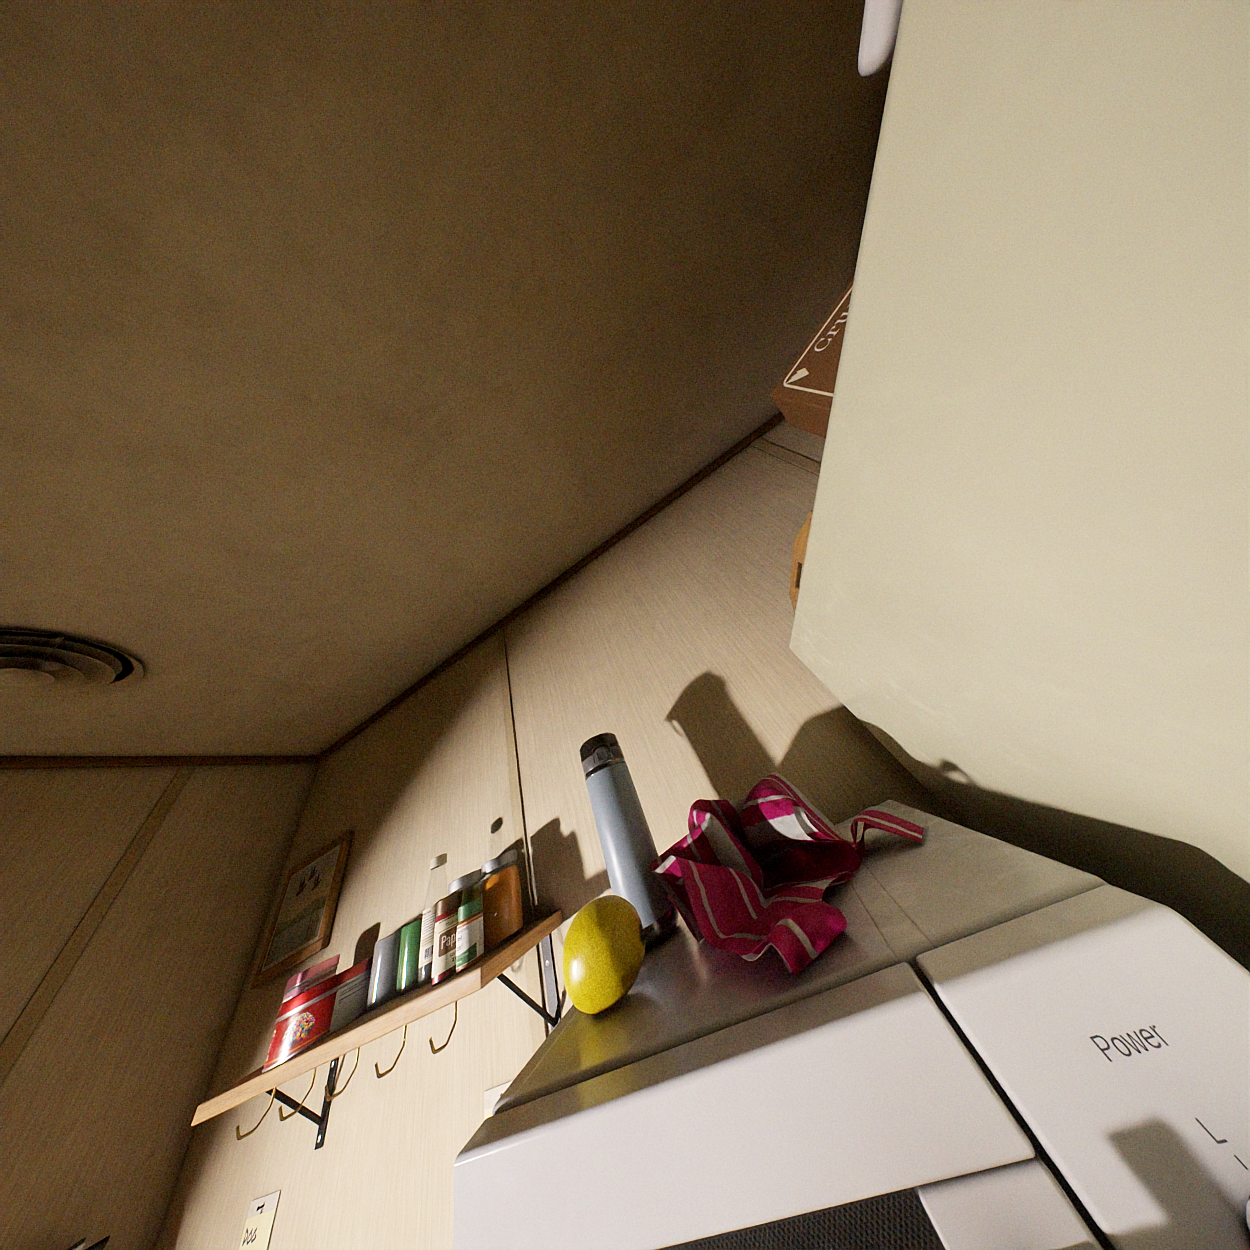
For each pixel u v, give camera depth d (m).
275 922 0.882
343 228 0.406
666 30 0.393
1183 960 0.111
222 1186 0.599
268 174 0.361
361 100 0.351
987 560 0.137
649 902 0.340
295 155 0.359
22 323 0.368
